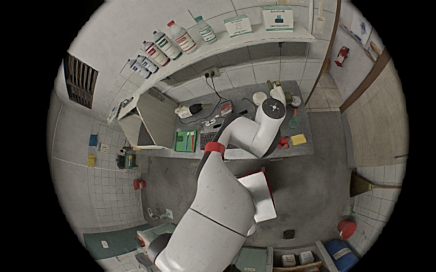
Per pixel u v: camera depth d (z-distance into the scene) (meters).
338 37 0.557
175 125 1.015
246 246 1.081
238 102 0.825
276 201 1.185
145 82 0.556
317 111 1.251
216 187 0.153
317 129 1.205
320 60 0.440
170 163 1.954
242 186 0.166
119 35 0.216
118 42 0.256
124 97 0.822
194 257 0.069
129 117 0.971
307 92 0.816
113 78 0.516
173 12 0.239
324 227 0.760
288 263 0.578
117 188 1.523
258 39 0.290
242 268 0.601
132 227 1.342
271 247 0.948
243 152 0.717
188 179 1.721
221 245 0.087
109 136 1.546
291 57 0.488
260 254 0.826
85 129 0.904
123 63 0.431
